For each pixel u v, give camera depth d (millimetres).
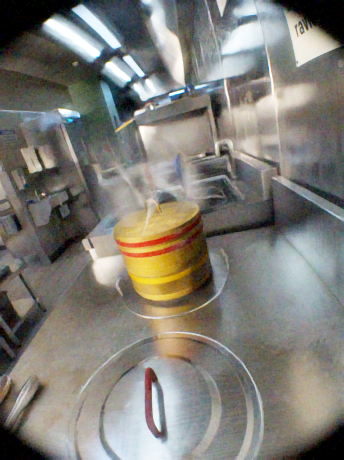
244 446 226
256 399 277
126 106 7817
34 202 2795
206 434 244
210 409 271
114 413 292
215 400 282
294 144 528
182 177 843
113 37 2302
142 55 3210
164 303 506
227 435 242
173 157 2036
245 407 268
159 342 404
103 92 4288
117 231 499
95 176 3430
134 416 283
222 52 1007
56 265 2931
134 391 318
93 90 4267
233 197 934
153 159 2056
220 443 235
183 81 3979
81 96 4327
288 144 564
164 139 1974
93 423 289
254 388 291
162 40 2305
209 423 255
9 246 3057
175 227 435
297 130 493
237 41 733
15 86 2766
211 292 499
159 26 2008
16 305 1912
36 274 2828
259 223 744
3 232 2962
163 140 1978
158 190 1296
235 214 736
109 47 2620
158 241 433
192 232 464
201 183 1224
